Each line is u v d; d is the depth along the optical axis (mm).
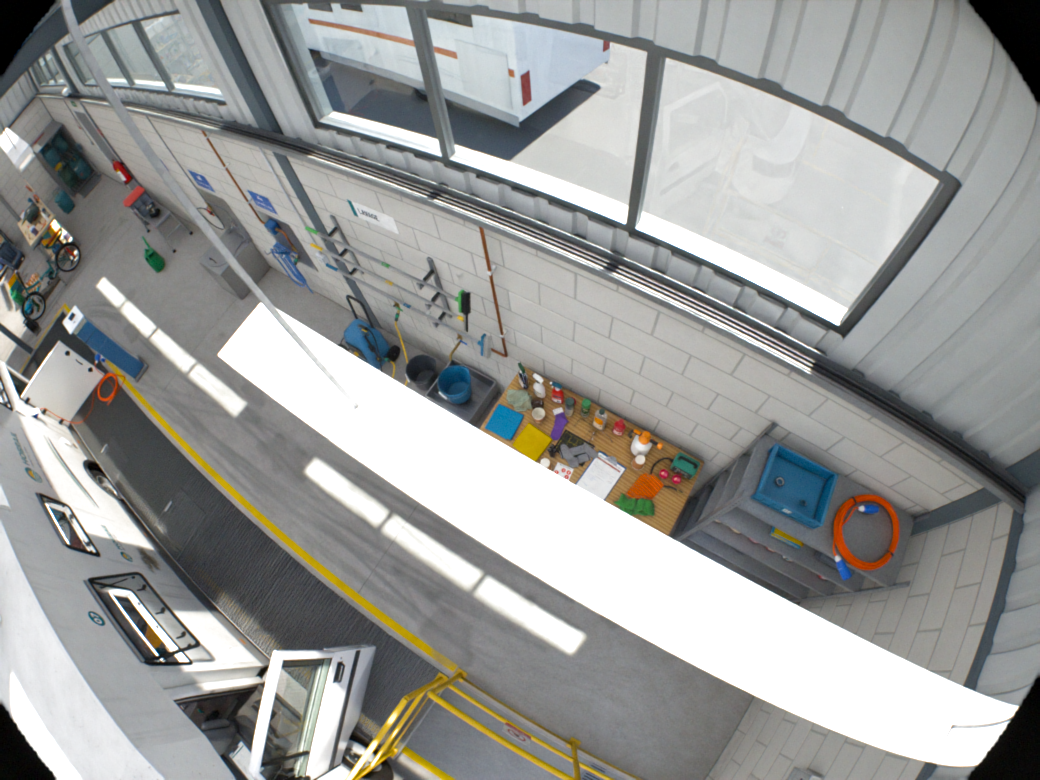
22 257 6745
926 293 1369
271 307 460
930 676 450
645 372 2860
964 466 1588
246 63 2365
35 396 4394
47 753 1462
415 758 3873
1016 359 1214
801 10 922
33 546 2402
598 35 1353
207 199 4843
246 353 746
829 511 2357
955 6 545
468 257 2903
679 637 529
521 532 599
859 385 1835
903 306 1460
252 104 2647
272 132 2831
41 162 6590
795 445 2534
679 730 3330
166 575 3983
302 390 708
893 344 1646
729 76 1234
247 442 4695
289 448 4631
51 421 4670
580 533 592
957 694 425
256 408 4849
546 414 3596
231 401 4912
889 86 923
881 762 1493
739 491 2461
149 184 5891
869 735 436
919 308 1436
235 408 4872
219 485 4523
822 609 3183
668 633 532
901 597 2257
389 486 4397
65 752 1528
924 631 1856
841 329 1775
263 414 4812
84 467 4489
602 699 3507
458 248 2878
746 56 1130
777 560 2963
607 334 2759
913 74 844
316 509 4355
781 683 489
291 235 4279
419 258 3270
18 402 4085
